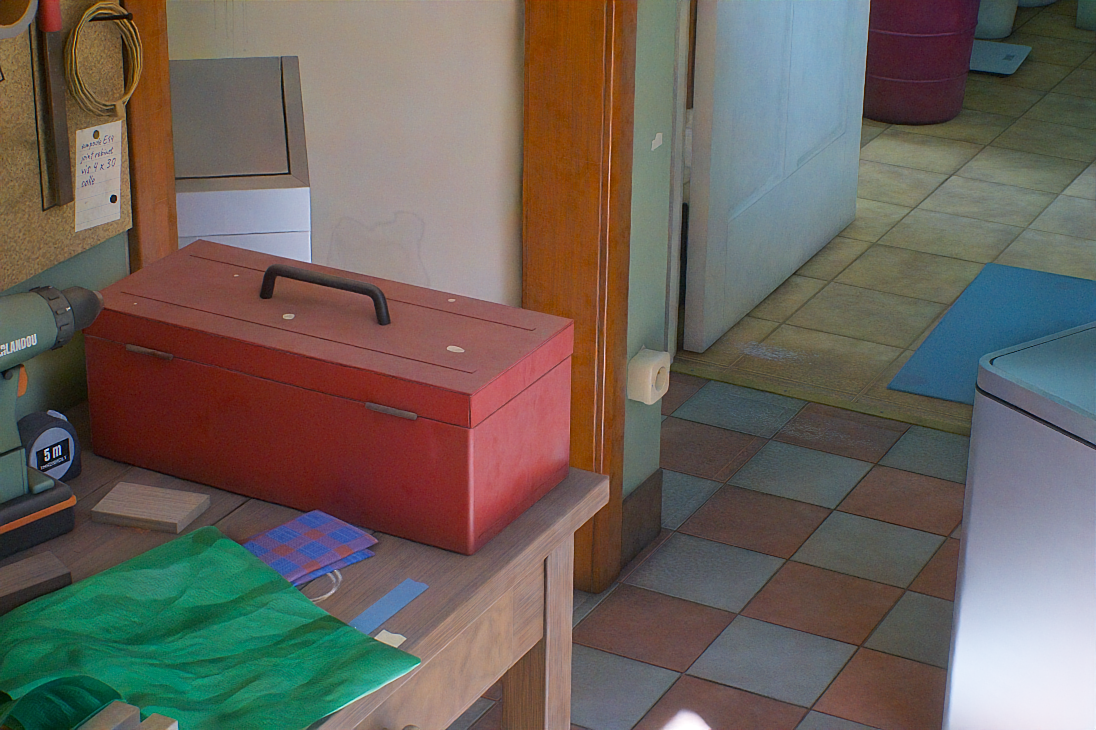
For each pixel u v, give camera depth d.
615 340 3.473
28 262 2.203
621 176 3.374
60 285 2.279
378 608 1.966
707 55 4.240
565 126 3.347
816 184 4.885
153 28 2.305
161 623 1.921
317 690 1.827
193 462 2.167
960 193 5.366
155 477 2.186
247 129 3.092
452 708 2.052
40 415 2.150
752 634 3.517
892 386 4.352
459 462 2.020
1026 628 2.914
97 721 1.663
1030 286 4.827
